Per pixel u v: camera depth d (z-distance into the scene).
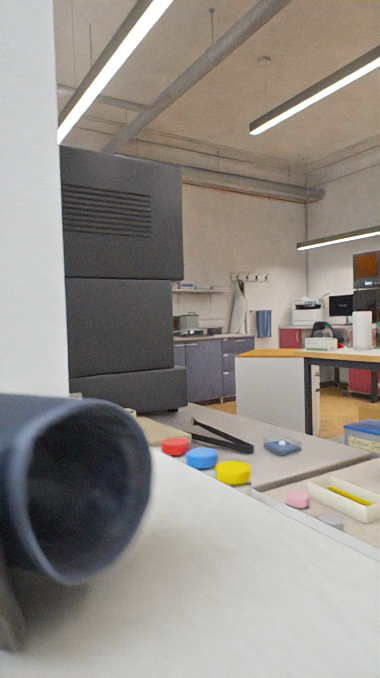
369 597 0.197
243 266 6.729
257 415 3.814
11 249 0.587
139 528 0.226
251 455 0.992
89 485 0.251
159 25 3.428
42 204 0.607
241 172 6.640
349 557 0.230
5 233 0.583
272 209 7.009
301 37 3.628
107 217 1.315
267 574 0.217
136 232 1.366
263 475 0.864
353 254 6.056
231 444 1.038
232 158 6.332
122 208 1.339
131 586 0.211
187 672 0.158
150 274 1.394
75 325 1.272
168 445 0.502
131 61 3.893
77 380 1.279
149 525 0.273
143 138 5.546
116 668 0.161
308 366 3.148
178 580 0.214
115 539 0.222
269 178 6.932
